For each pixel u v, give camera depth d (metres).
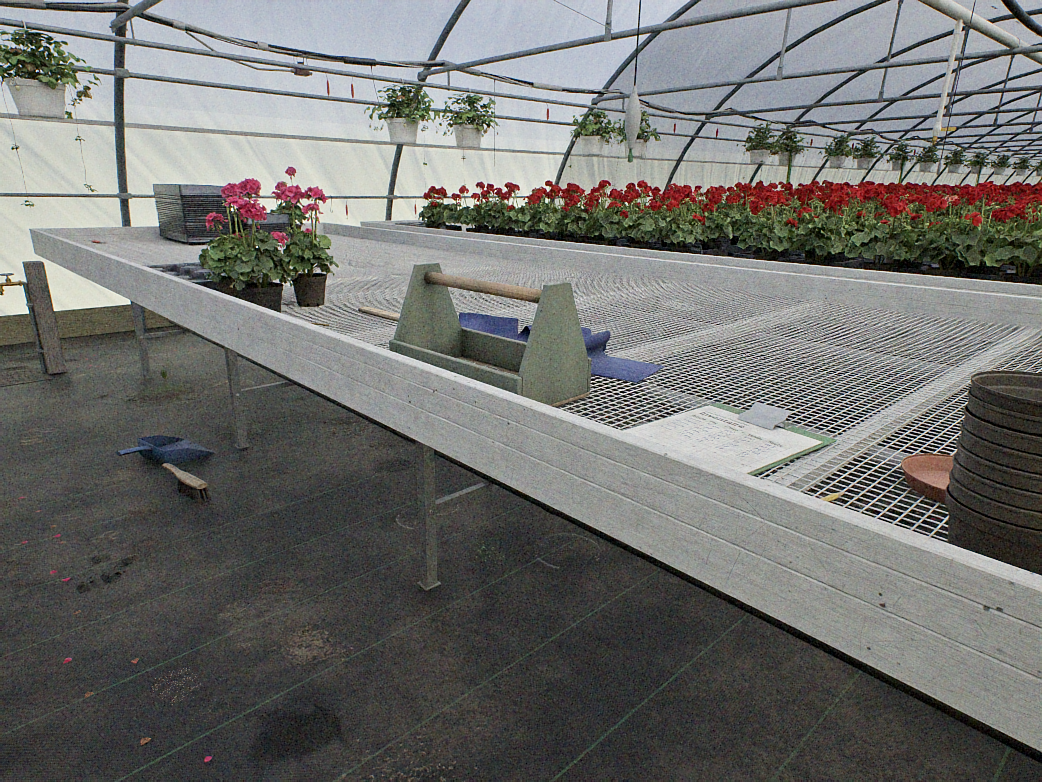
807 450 1.005
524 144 7.036
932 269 2.465
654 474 0.802
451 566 2.078
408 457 2.893
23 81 3.469
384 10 4.876
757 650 1.730
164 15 4.202
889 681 1.241
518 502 2.500
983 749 1.452
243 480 2.654
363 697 1.553
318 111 5.361
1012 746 1.115
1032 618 0.545
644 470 0.812
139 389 3.770
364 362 1.279
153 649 1.708
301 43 4.814
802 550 0.679
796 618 0.700
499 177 7.138
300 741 1.434
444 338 1.444
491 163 6.942
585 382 1.236
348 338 1.339
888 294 2.203
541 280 2.774
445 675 1.623
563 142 7.384
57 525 2.304
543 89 6.079
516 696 1.561
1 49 3.606
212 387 3.825
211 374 4.077
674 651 1.719
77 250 2.990
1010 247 2.271
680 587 1.990
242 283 1.831
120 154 4.652
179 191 3.767
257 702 1.538
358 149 5.851
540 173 7.505
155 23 4.218
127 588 1.957
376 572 2.042
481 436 1.047
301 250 2.018
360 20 4.867
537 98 5.957
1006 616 0.559
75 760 1.392
